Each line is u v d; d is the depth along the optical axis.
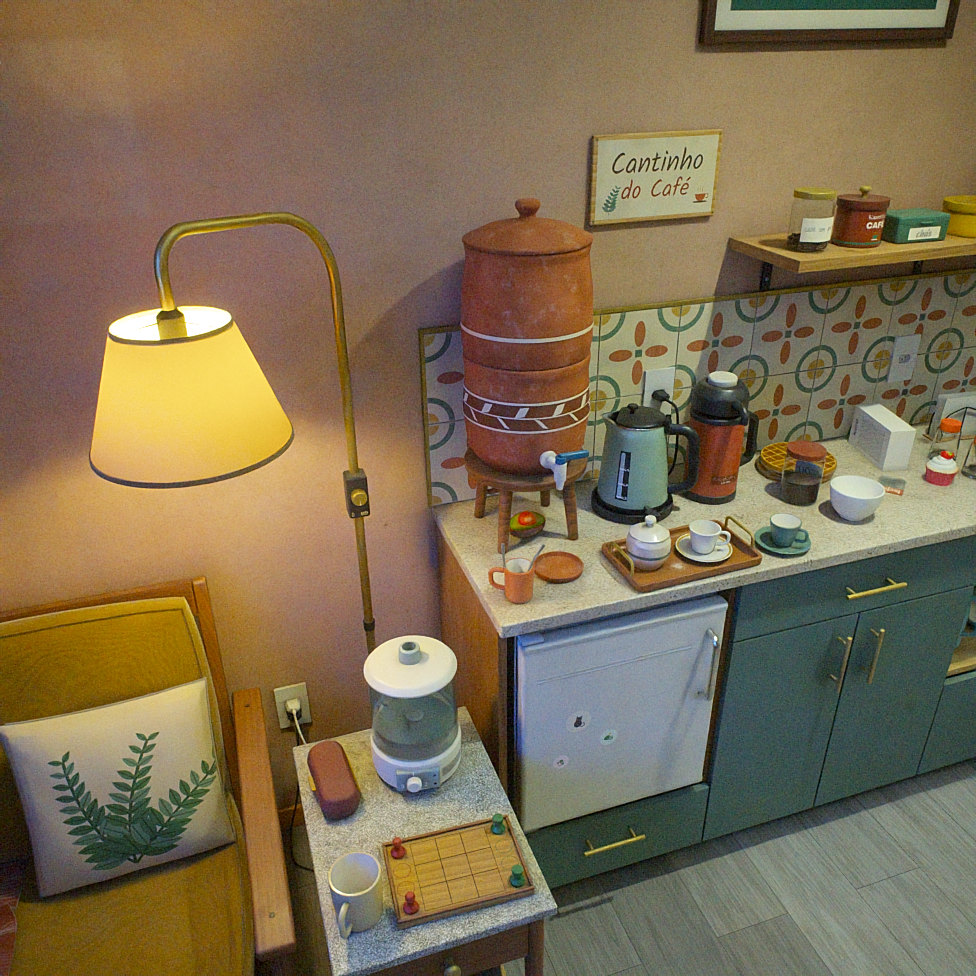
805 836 2.160
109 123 1.388
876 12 1.710
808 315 1.997
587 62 1.586
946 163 1.941
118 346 1.151
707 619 1.679
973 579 1.914
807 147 1.811
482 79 1.541
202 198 1.482
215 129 1.440
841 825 2.188
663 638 1.664
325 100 1.474
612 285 1.810
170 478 1.165
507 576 1.547
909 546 1.768
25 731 1.506
